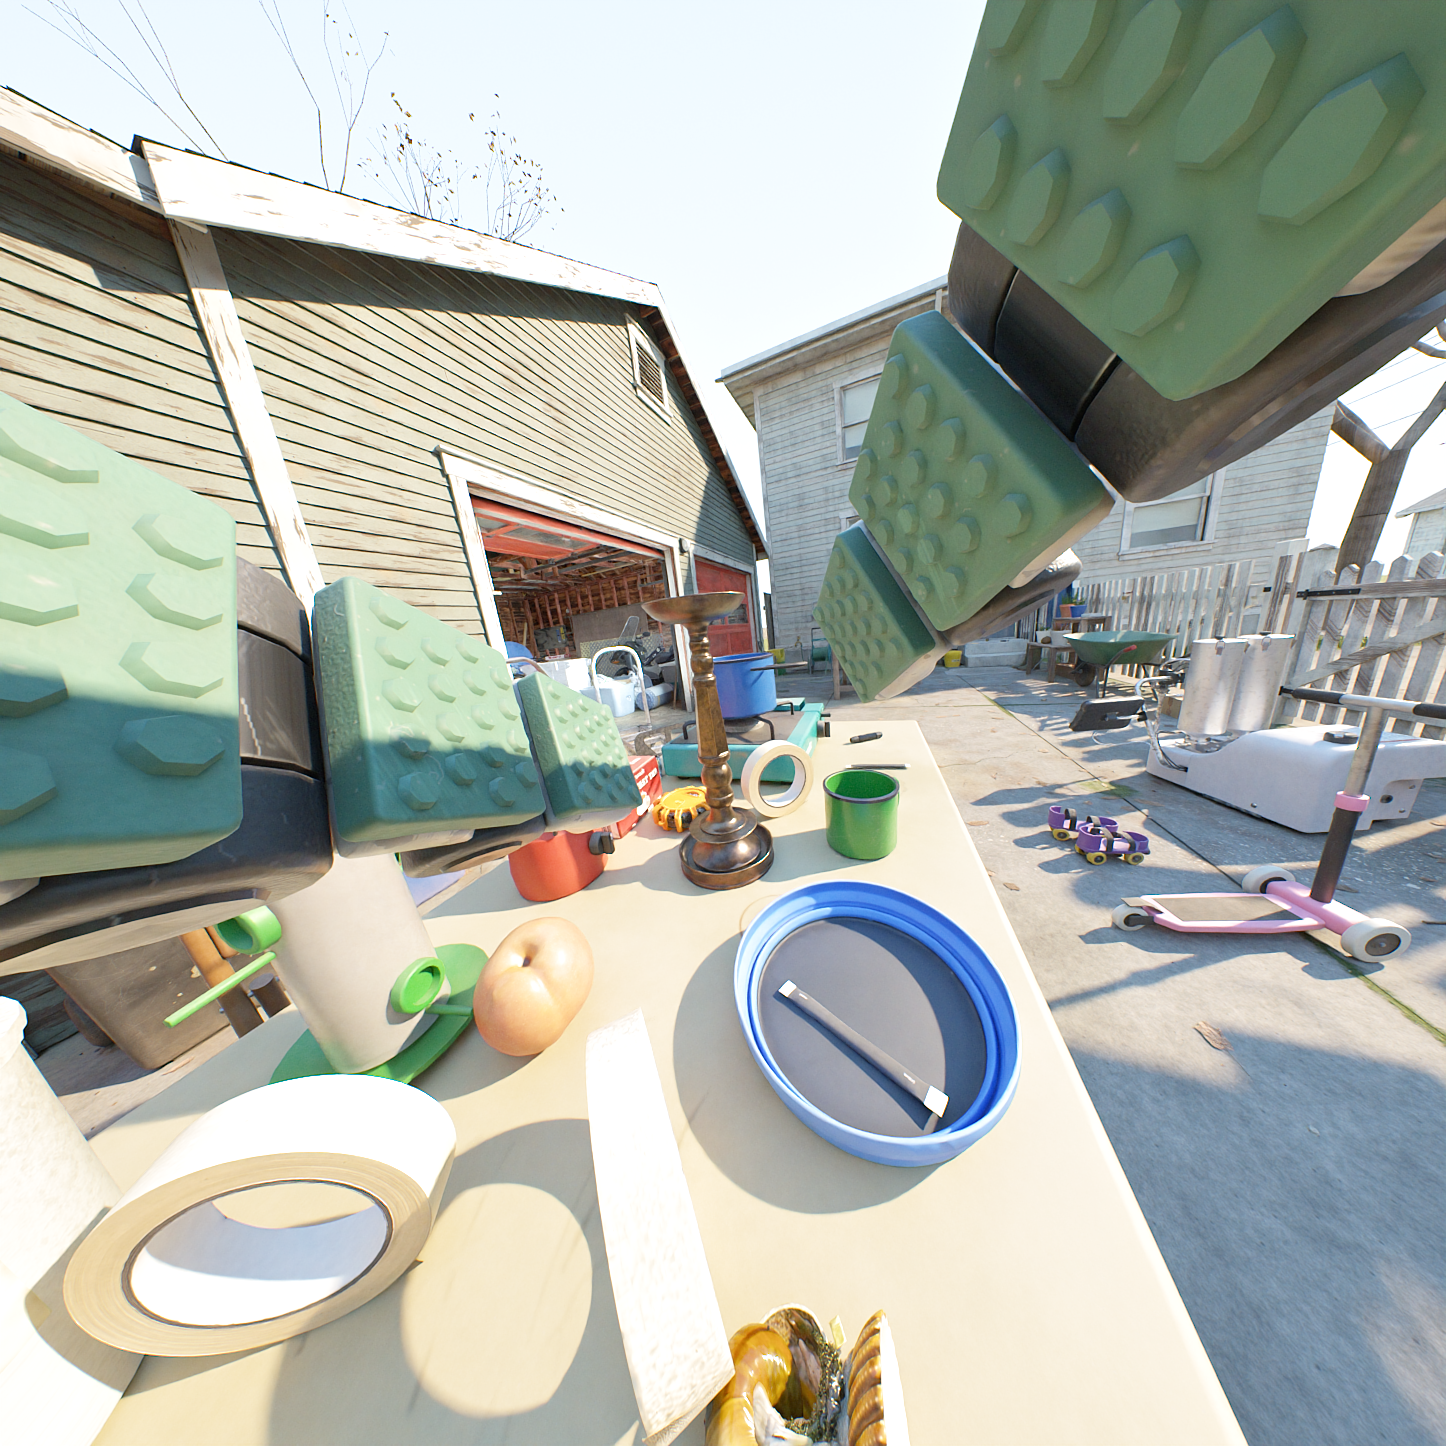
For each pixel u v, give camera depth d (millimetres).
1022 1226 142
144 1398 119
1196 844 1277
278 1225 161
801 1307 121
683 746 649
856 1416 93
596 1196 165
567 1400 115
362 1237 145
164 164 1002
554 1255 148
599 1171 105
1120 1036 746
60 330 975
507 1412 114
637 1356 85
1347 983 770
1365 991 749
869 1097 189
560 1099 206
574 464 2893
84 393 1014
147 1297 112
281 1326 127
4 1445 95
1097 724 1773
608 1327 129
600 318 3145
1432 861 1049
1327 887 868
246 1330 123
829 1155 171
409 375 1815
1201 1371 107
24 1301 103
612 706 4967
